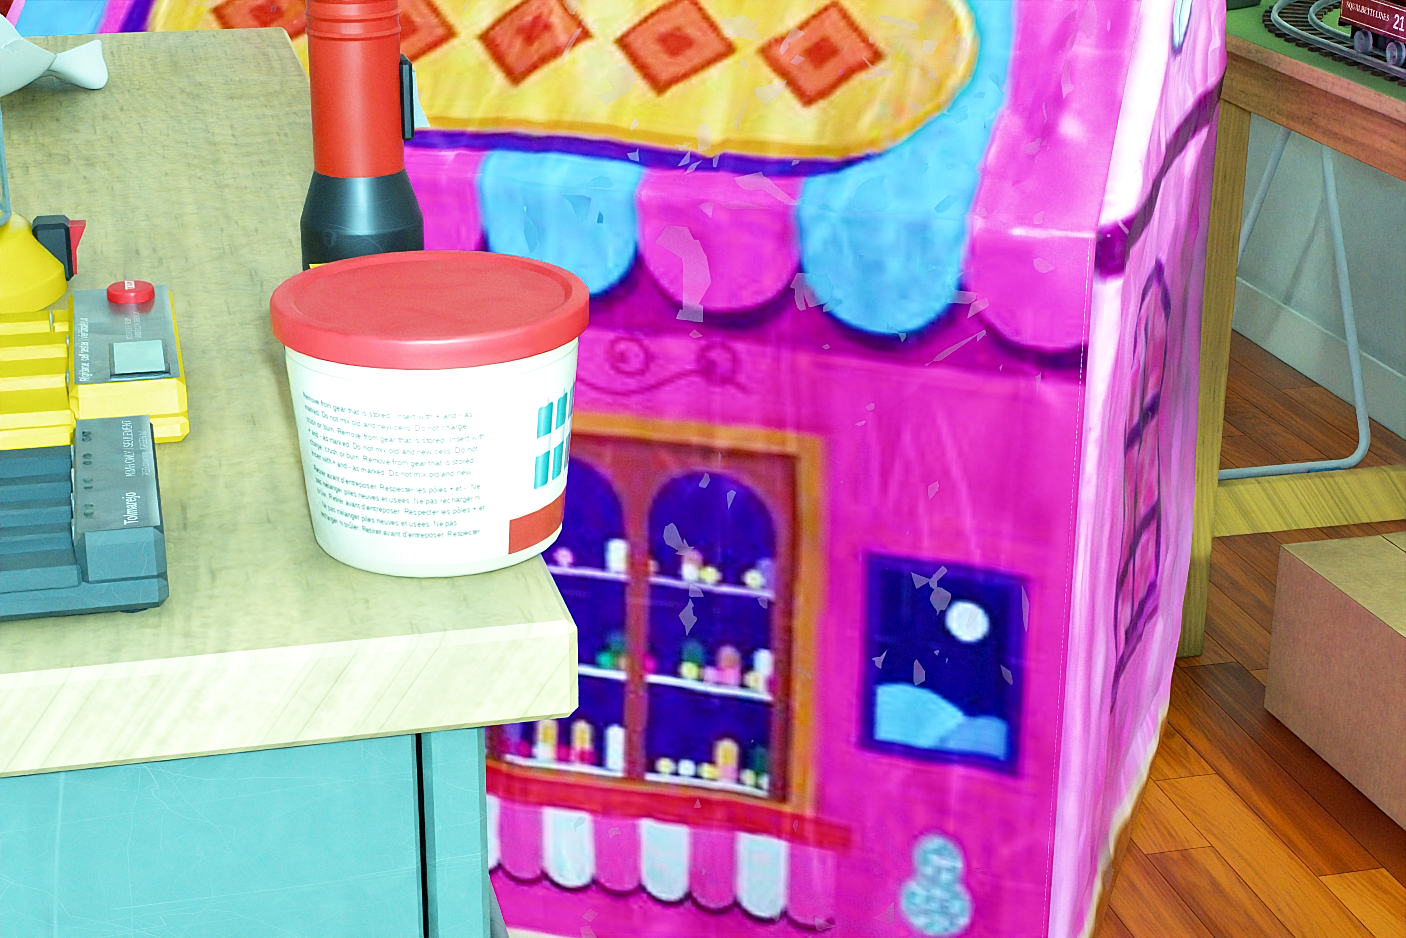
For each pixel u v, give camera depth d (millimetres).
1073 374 1700
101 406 770
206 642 636
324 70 903
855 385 1765
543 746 1958
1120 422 1854
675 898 1979
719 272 1771
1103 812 2085
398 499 665
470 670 646
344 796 662
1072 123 1702
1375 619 2294
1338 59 2159
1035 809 1828
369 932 679
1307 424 3385
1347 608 2342
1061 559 1751
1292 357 3626
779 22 1815
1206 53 2069
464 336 644
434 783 669
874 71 1774
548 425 676
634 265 1789
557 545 1898
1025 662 1791
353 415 658
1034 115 1722
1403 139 2038
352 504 672
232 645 634
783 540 1840
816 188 1730
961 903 1880
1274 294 3683
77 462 690
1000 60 1754
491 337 646
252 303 933
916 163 1723
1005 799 1835
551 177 1779
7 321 860
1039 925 1862
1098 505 1761
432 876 681
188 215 1061
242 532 709
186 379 844
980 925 1881
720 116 1790
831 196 1718
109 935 659
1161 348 2103
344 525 677
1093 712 1879
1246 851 2244
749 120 1780
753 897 1951
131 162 1156
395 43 909
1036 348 1699
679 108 1798
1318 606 2396
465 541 673
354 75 901
